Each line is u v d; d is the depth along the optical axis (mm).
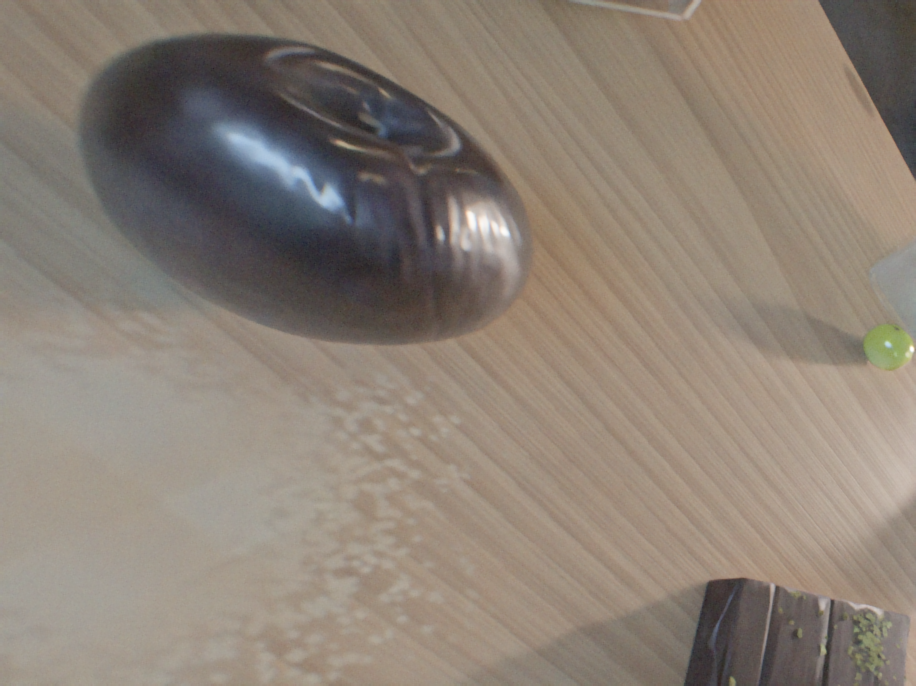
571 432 171
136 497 103
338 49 148
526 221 127
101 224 108
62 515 96
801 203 308
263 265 96
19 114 104
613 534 173
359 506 127
